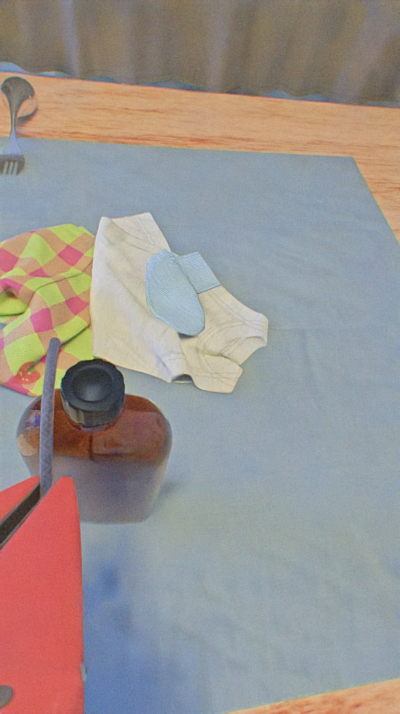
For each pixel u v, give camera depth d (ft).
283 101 2.715
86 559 1.236
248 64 2.608
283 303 1.852
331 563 1.335
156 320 1.608
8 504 0.519
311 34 2.496
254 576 1.282
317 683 1.173
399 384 1.727
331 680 1.181
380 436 1.591
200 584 1.248
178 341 1.551
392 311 1.928
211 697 1.121
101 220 1.883
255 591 1.262
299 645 1.211
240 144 2.408
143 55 2.443
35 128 2.195
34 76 2.424
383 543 1.392
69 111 2.313
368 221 2.230
